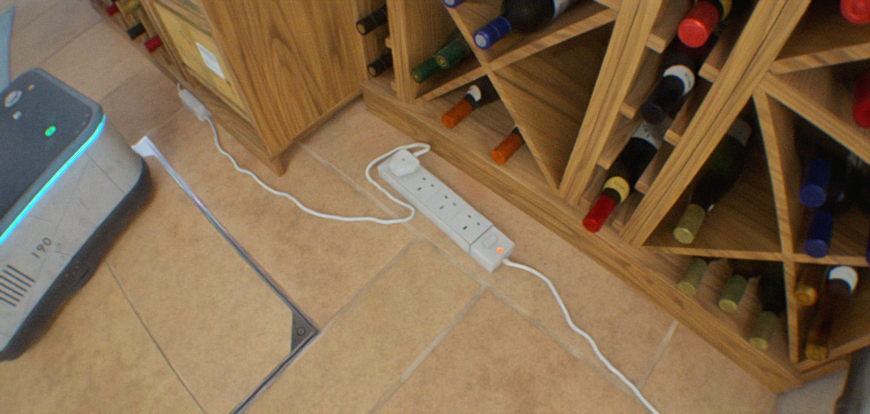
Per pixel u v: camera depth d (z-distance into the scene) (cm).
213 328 70.6
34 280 61.0
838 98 32.7
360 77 88.6
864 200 37.2
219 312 72.2
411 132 89.7
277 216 82.4
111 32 126.2
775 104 38.1
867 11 23.0
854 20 24.3
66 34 130.6
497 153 71.6
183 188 86.7
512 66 65.3
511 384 65.6
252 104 70.0
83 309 72.0
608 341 68.6
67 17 138.9
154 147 94.2
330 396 65.0
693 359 66.1
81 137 61.0
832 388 48.7
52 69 118.1
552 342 68.9
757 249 49.8
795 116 44.1
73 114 64.3
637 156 65.2
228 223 81.8
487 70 63.7
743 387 62.8
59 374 64.9
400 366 67.5
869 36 25.6
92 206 68.3
